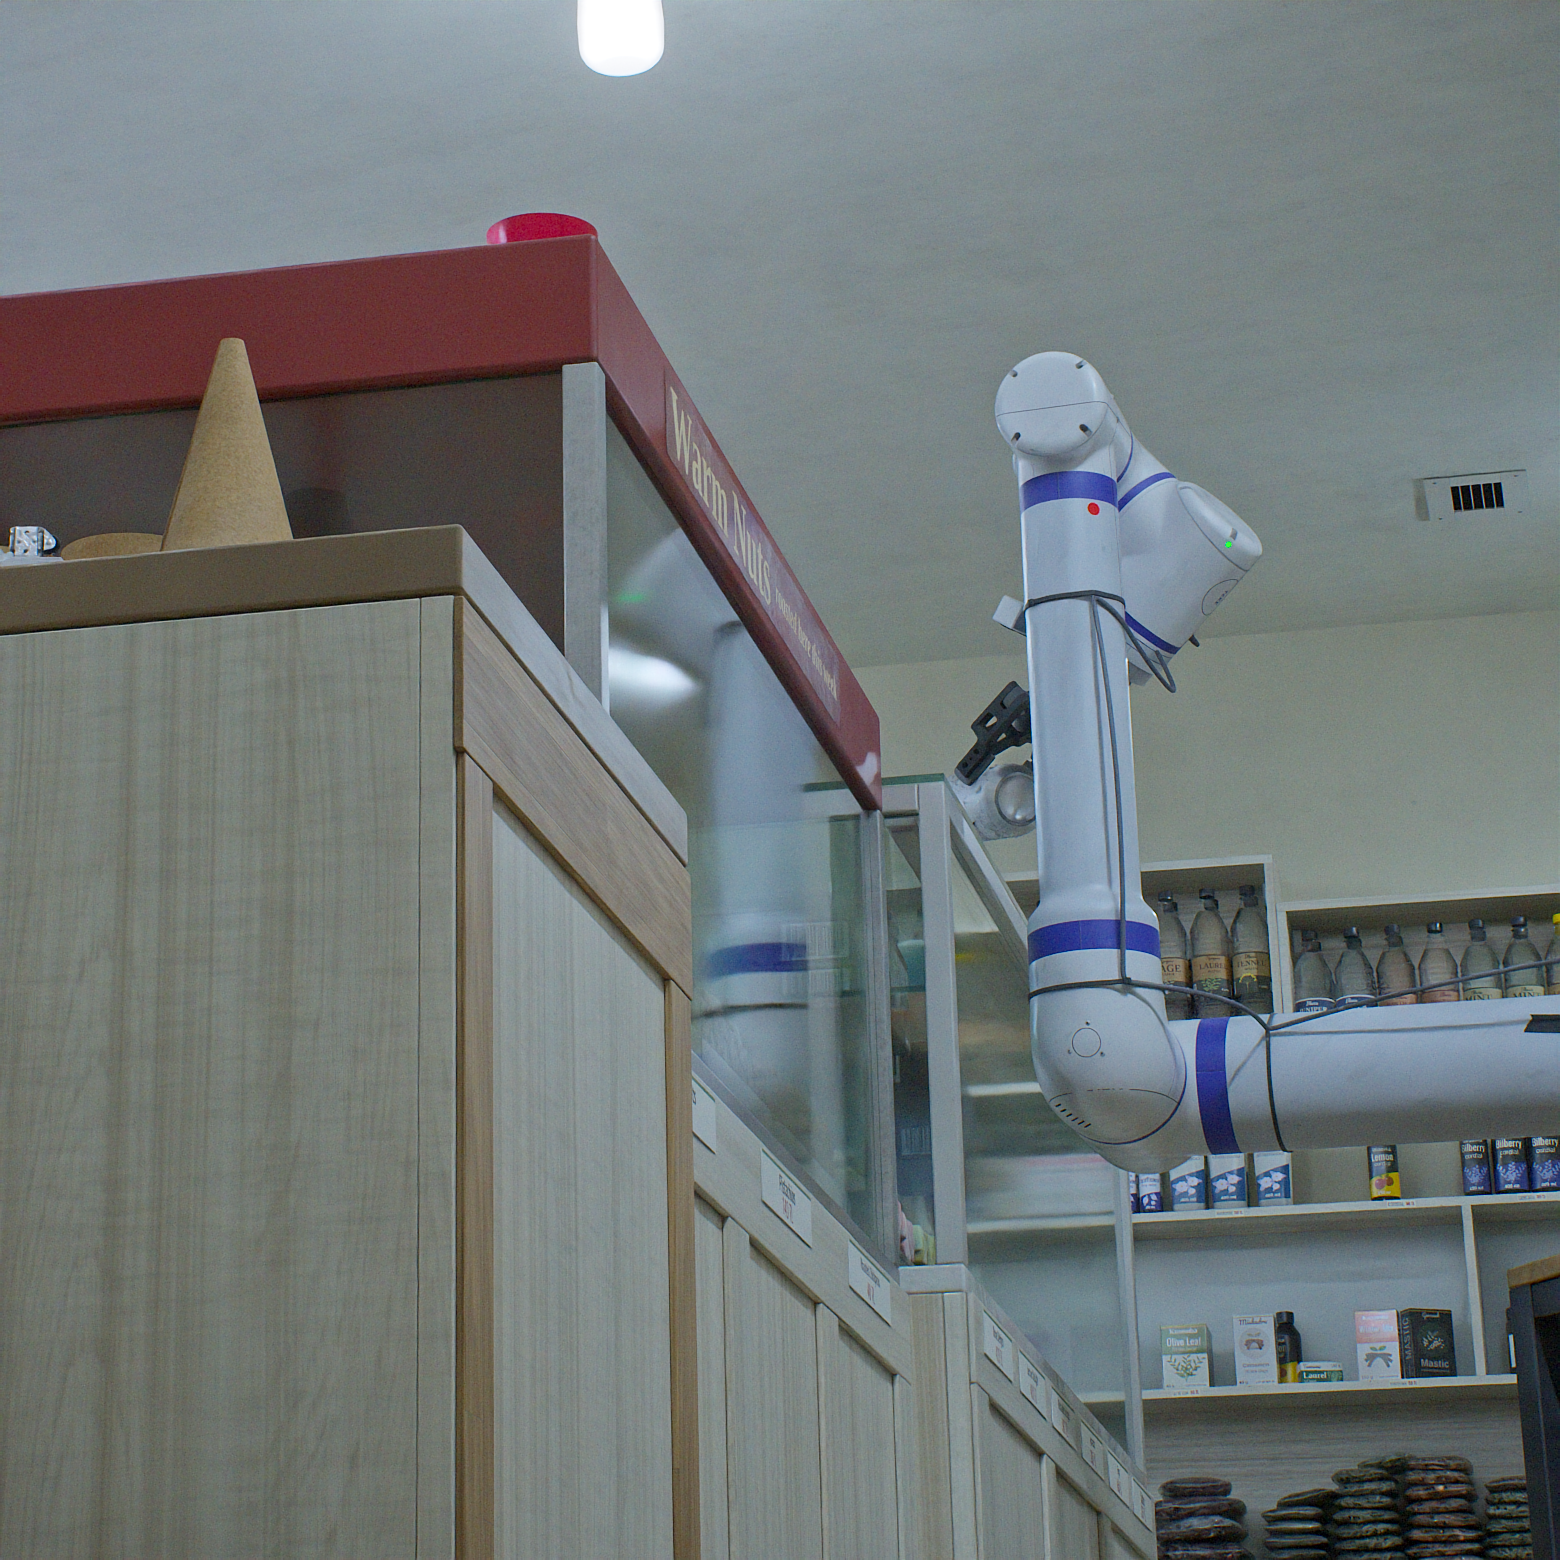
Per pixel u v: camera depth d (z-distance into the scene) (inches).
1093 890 146.20
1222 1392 343.30
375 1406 75.62
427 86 269.70
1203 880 361.27
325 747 79.90
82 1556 75.90
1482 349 312.42
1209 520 153.97
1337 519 345.01
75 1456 76.52
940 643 372.37
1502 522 346.22
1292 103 273.94
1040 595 150.43
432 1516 74.77
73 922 79.86
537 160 280.02
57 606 82.06
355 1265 76.53
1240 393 319.60
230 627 81.13
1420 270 298.94
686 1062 96.13
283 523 86.10
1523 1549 334.82
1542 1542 134.53
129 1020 78.98
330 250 292.89
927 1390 132.91
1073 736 148.17
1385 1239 351.93
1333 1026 147.74
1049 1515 145.81
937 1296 133.78
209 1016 78.67
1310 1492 339.30
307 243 291.76
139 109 272.21
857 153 279.77
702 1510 103.09
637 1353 89.65
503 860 82.28
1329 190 286.34
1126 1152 149.02
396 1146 77.08
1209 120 276.04
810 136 277.27
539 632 86.14
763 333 307.52
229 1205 77.41
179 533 85.51
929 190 285.28
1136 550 155.15
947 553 351.10
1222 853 365.63
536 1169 82.66
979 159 280.92
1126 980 144.31
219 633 81.13
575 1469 83.58
